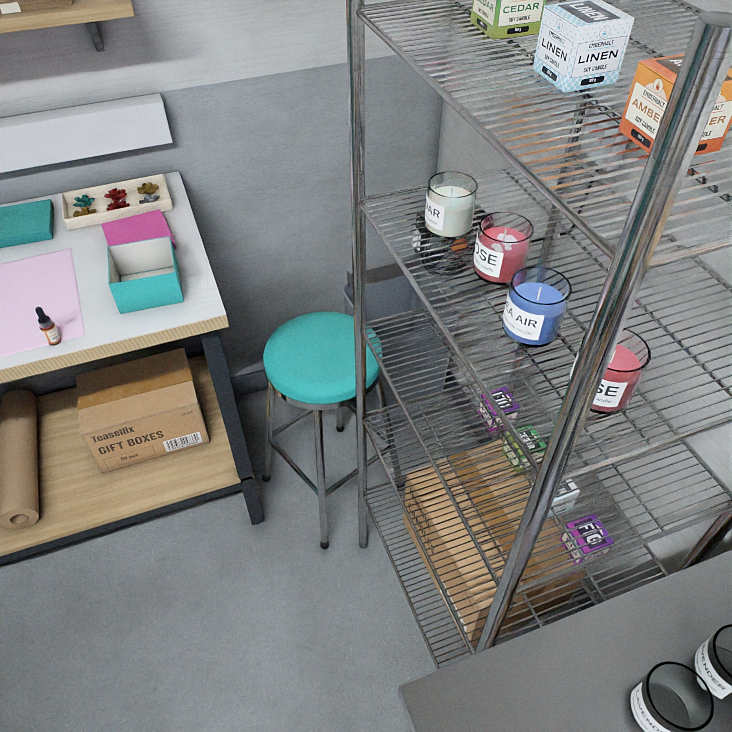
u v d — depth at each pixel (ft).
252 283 6.408
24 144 4.582
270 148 5.463
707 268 2.914
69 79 4.552
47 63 4.435
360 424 4.704
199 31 4.633
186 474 5.701
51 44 4.364
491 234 2.827
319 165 5.745
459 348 2.570
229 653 5.488
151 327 4.002
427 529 4.632
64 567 6.037
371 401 6.956
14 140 4.540
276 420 7.227
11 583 5.933
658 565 3.865
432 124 5.862
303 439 7.041
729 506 3.103
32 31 4.274
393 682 5.318
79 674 5.380
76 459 5.822
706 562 2.905
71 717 5.156
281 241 6.176
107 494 5.566
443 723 2.464
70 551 6.149
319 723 5.112
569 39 1.989
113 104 4.687
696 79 1.122
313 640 5.557
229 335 6.783
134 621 5.682
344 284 6.856
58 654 5.493
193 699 5.241
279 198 5.836
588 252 3.009
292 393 4.913
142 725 5.112
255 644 5.538
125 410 5.451
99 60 4.536
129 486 5.620
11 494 5.238
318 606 5.762
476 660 2.622
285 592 5.853
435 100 5.701
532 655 2.633
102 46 4.326
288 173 5.691
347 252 6.562
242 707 5.197
